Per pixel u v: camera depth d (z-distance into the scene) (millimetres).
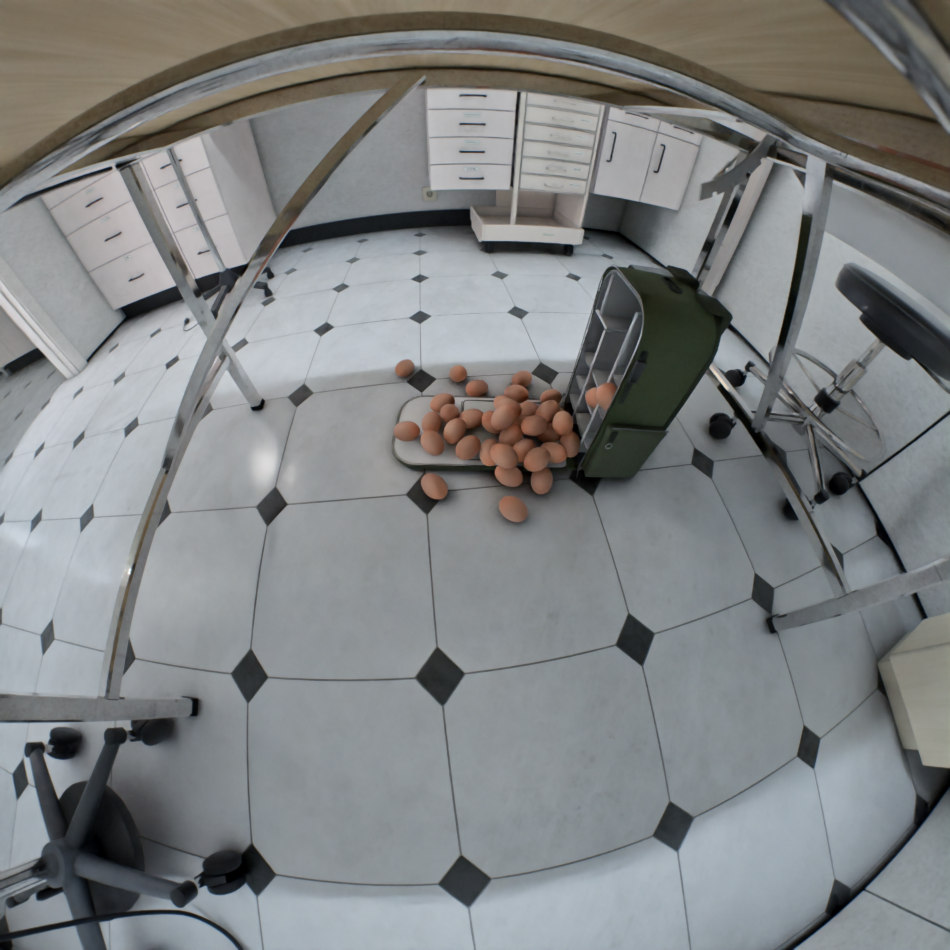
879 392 518
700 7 58
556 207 1427
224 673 403
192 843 227
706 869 221
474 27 66
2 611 351
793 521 569
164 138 230
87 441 690
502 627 476
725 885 197
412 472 640
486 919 213
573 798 321
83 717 174
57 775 212
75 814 141
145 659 388
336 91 258
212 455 659
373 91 269
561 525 577
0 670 276
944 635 235
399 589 508
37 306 657
